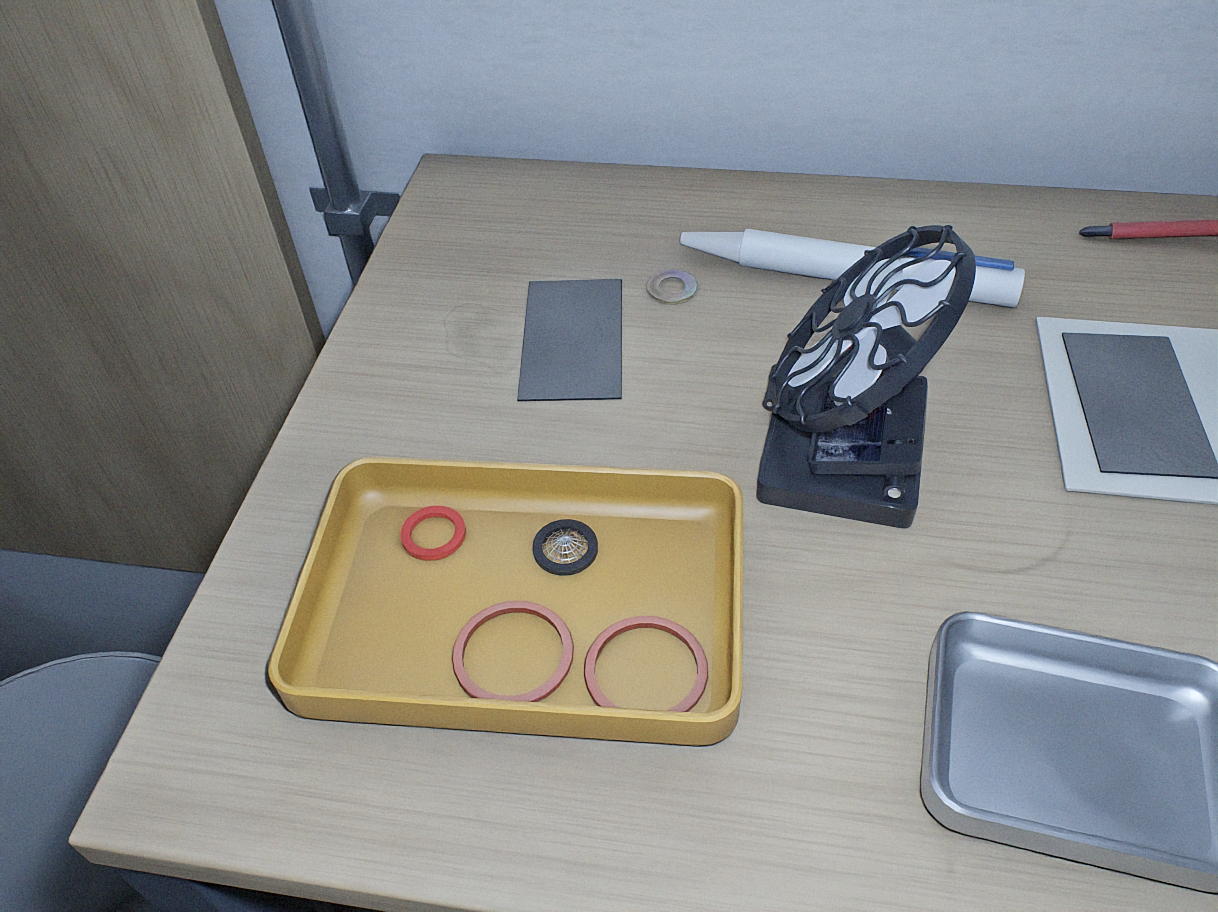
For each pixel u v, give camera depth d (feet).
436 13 1.683
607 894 0.951
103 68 1.800
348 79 1.801
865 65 1.628
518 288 1.564
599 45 1.677
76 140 1.928
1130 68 1.563
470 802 1.017
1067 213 1.632
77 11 1.724
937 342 1.094
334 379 1.444
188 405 2.472
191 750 1.068
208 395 2.431
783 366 1.339
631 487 1.227
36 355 2.426
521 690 1.088
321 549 1.164
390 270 1.609
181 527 2.892
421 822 1.005
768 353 1.441
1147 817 0.968
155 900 1.141
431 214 1.707
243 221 2.009
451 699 1.015
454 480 1.250
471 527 1.240
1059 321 1.450
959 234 1.608
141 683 2.890
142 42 1.748
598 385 1.406
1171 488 1.238
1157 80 1.570
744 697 1.082
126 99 1.841
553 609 1.155
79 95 1.851
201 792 1.036
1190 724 1.029
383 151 1.902
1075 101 1.615
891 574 1.179
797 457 1.263
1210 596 1.141
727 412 1.366
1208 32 1.506
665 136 1.782
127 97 1.837
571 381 1.414
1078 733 1.028
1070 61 1.570
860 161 1.755
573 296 1.539
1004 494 1.252
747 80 1.680
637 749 1.047
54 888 3.218
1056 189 1.678
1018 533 1.211
